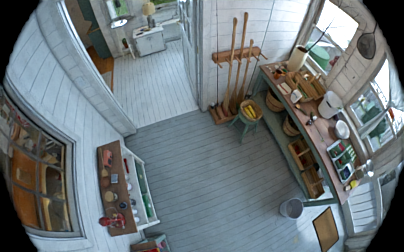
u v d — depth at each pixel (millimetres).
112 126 1922
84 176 990
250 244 1529
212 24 1220
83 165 1025
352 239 1131
